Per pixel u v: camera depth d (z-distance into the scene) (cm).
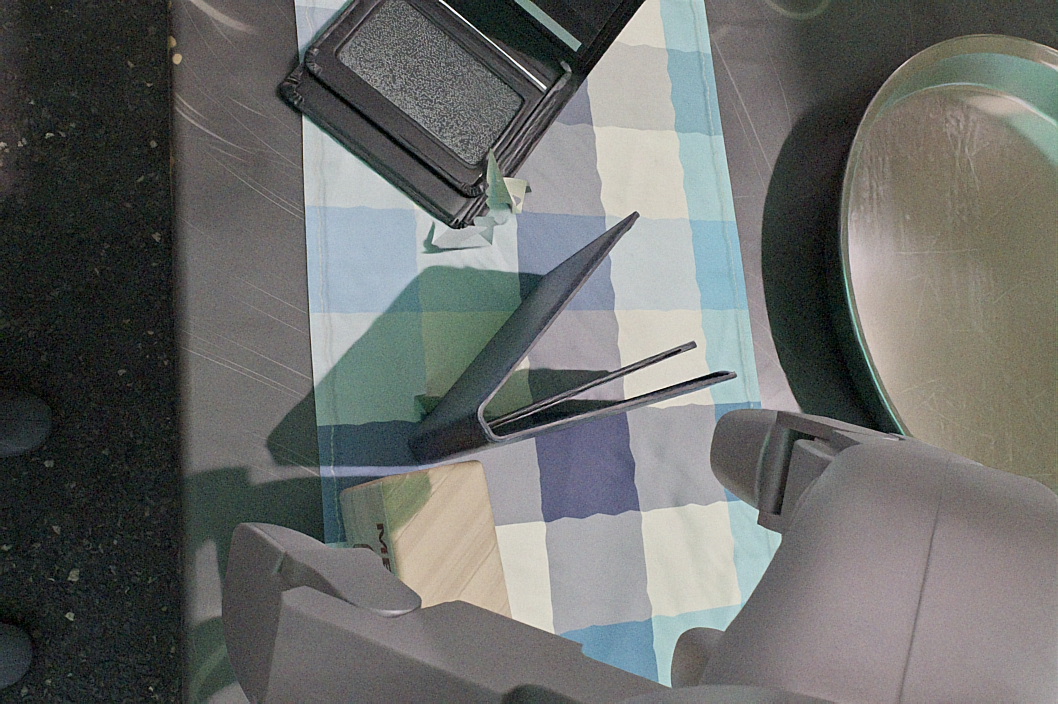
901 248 49.9
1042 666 8.4
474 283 40.2
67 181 104.8
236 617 14.6
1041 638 8.6
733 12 49.5
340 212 38.6
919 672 8.2
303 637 11.3
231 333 35.9
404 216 39.6
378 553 30.5
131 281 105.1
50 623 94.9
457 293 39.8
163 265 106.8
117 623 97.2
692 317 44.1
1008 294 52.3
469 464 30.2
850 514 10.6
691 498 42.0
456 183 40.1
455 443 32.2
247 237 37.0
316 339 37.1
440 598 28.9
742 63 48.9
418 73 40.6
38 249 102.1
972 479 12.0
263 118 38.3
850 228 48.9
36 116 105.0
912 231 50.5
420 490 29.4
